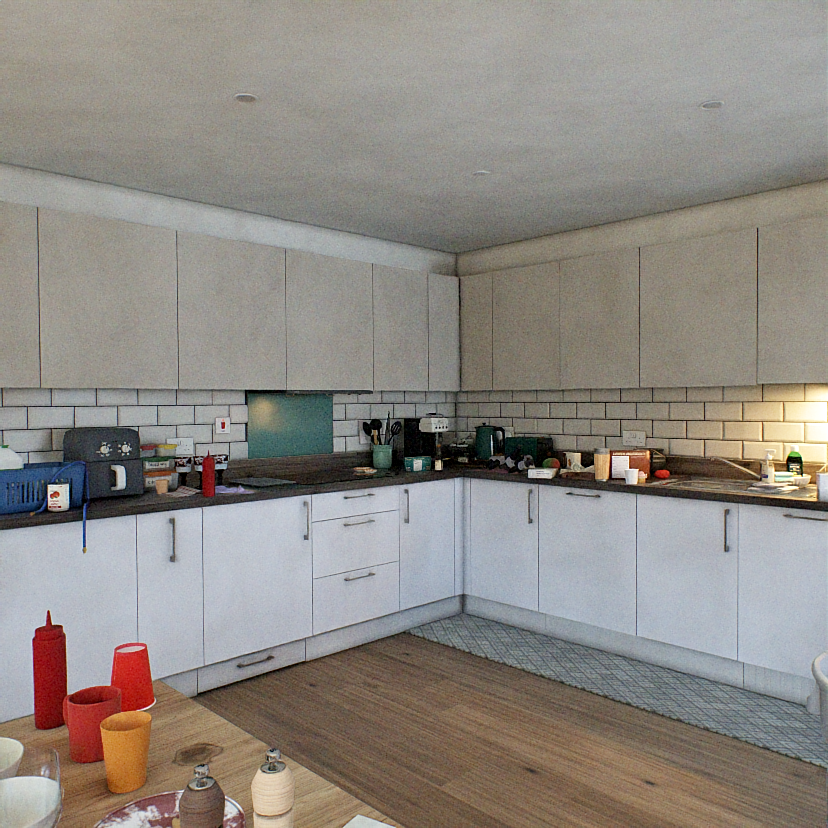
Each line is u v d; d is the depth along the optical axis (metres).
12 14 2.002
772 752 2.768
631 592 3.685
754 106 2.663
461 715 3.111
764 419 3.782
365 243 4.710
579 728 2.981
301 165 3.297
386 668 3.663
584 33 2.125
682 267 3.683
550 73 2.384
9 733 1.302
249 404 4.120
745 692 3.314
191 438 3.865
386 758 2.740
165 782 1.131
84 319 3.116
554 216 4.240
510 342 4.474
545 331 4.287
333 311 4.045
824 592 3.049
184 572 3.219
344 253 4.591
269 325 3.758
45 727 1.314
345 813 1.043
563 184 3.612
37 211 2.989
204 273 3.502
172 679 3.254
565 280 4.182
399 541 4.123
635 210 4.117
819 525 3.058
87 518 2.905
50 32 2.101
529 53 2.245
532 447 4.599
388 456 4.625
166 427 3.779
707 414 3.994
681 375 3.697
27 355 2.962
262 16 2.020
